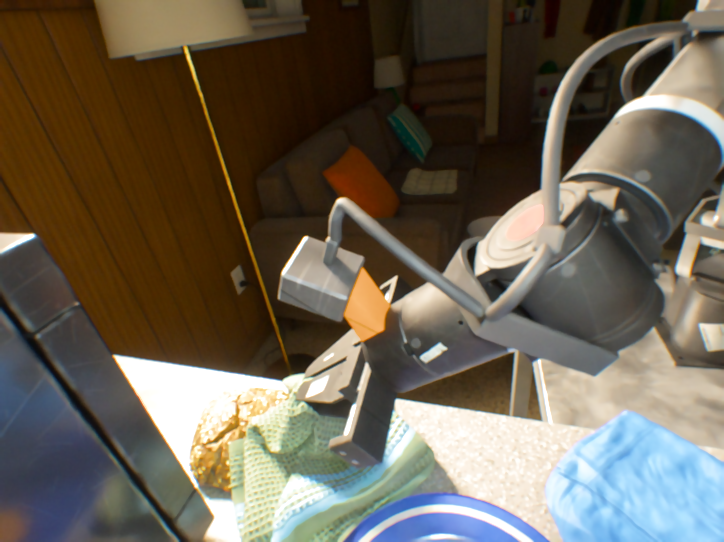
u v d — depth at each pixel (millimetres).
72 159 1070
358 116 2222
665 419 432
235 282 1753
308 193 1717
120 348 1235
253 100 1826
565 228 172
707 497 312
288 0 2129
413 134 2610
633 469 335
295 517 314
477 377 1611
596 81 4524
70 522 223
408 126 2603
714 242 427
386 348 249
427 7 4793
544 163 183
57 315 211
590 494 312
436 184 2252
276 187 1742
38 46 980
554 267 176
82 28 1079
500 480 351
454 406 1509
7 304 191
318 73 2440
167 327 1408
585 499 308
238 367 1793
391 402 258
